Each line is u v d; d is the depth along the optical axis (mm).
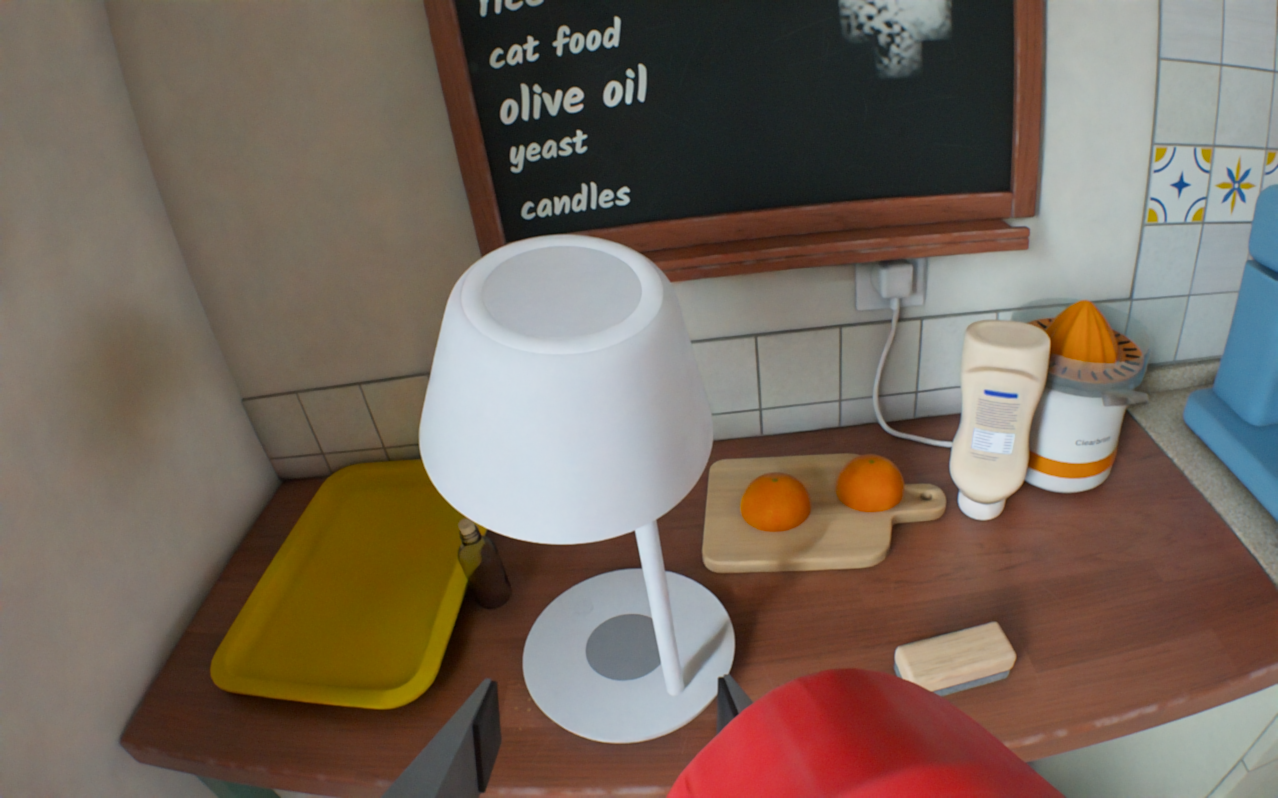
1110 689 445
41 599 470
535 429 345
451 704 549
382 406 827
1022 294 725
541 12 581
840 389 797
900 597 580
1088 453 607
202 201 691
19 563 452
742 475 747
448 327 359
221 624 659
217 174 674
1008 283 719
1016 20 551
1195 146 604
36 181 493
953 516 655
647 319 356
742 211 679
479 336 341
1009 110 606
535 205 684
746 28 584
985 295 729
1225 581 495
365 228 711
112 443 595
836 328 753
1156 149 612
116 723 527
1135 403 516
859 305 734
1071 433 604
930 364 772
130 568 596
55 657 471
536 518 370
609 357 338
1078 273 706
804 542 642
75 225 551
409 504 808
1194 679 425
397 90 631
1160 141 607
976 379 572
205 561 722
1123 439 702
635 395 352
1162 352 746
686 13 579
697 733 497
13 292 470
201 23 581
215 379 784
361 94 632
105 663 533
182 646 632
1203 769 555
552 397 337
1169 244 669
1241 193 623
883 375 782
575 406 340
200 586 705
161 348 685
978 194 648
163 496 665
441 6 568
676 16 580
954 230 615
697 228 683
